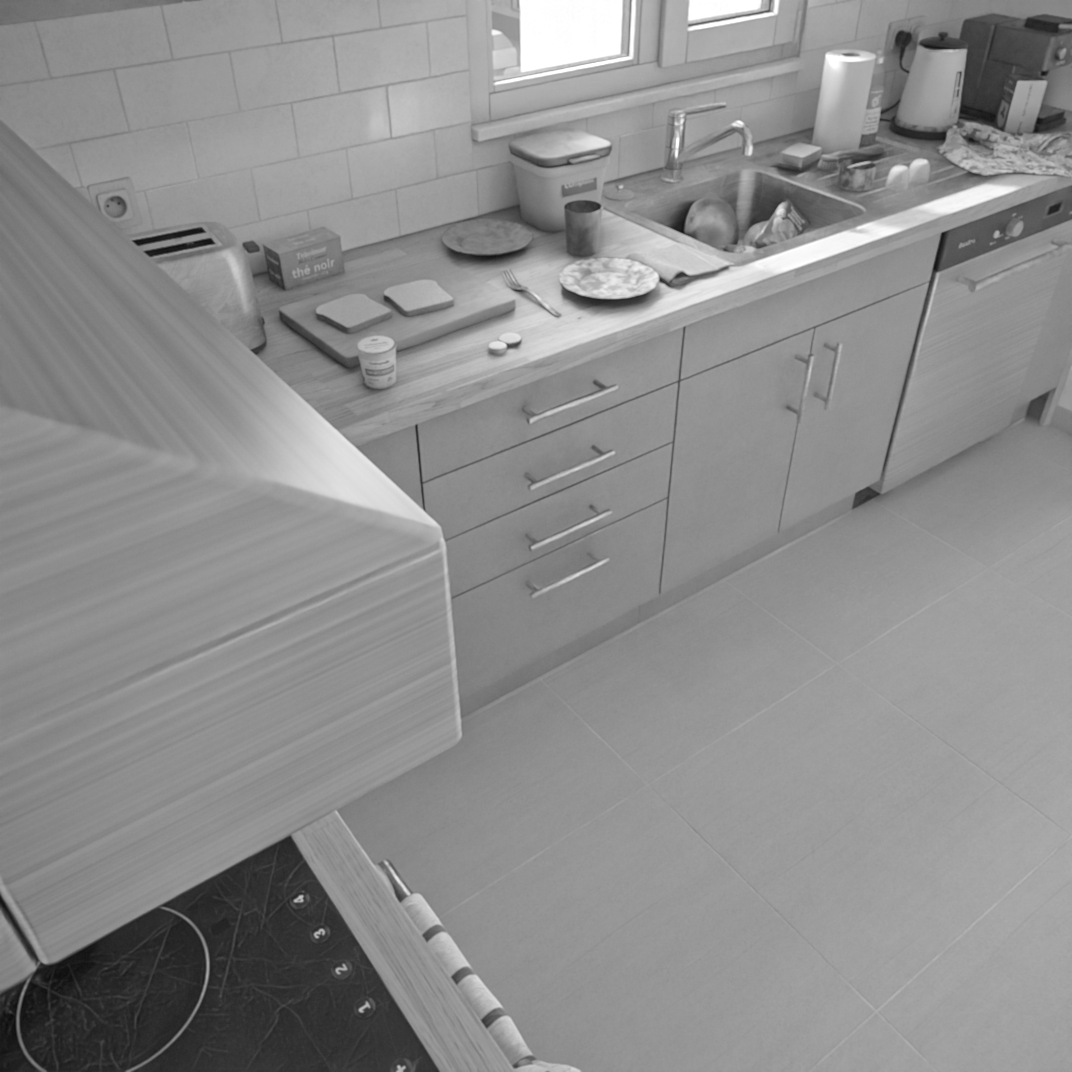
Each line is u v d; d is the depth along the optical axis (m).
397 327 1.735
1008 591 2.584
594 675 2.360
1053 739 2.197
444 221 2.164
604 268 1.952
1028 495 2.916
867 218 2.172
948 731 2.217
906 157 2.520
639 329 1.797
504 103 2.119
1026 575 2.634
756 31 2.404
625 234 2.120
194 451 0.141
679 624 2.496
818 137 2.510
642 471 2.075
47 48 1.572
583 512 2.028
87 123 1.658
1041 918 1.860
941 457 2.848
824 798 2.078
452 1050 0.787
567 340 1.739
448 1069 0.776
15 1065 0.775
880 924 1.854
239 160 1.837
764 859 1.964
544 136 2.122
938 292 2.391
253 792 0.145
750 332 2.057
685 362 1.981
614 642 2.447
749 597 2.574
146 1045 0.786
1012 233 2.413
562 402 1.830
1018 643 2.433
